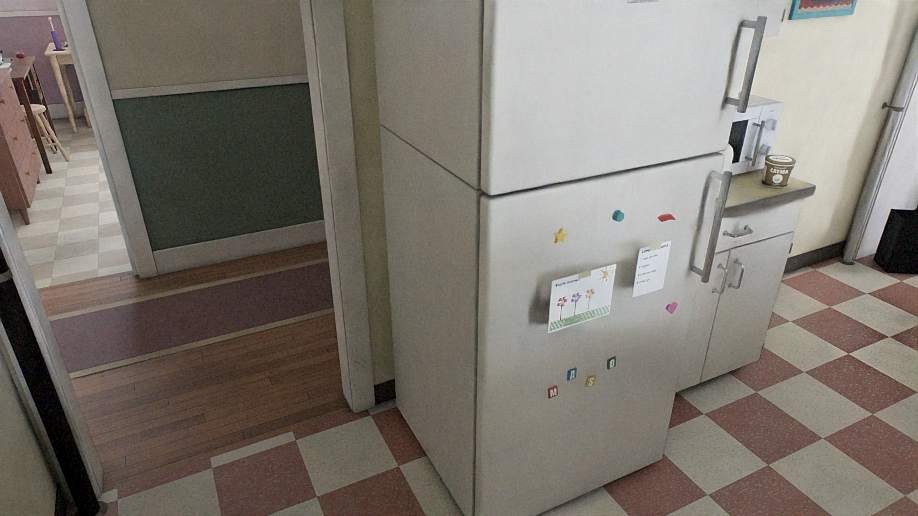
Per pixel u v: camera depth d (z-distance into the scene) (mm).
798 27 2797
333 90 1933
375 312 2380
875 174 3442
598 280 1599
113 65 3037
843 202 3566
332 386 2674
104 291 3385
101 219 4237
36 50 6209
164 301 3284
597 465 2071
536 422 1826
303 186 3734
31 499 1787
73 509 2109
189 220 3510
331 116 1964
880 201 3591
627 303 1790
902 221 3465
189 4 3076
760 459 2313
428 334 1976
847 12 2874
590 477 2081
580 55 1359
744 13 1529
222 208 3567
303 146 3633
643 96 1491
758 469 2270
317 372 2760
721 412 2538
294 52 3393
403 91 1732
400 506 2114
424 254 1856
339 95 1948
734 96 1635
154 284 3453
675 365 2036
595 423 1965
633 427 2075
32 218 4247
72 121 6013
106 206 4439
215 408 2551
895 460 2316
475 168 1438
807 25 2818
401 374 2348
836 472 2261
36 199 4549
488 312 1555
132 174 3277
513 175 1411
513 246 1500
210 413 2524
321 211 3856
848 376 2752
